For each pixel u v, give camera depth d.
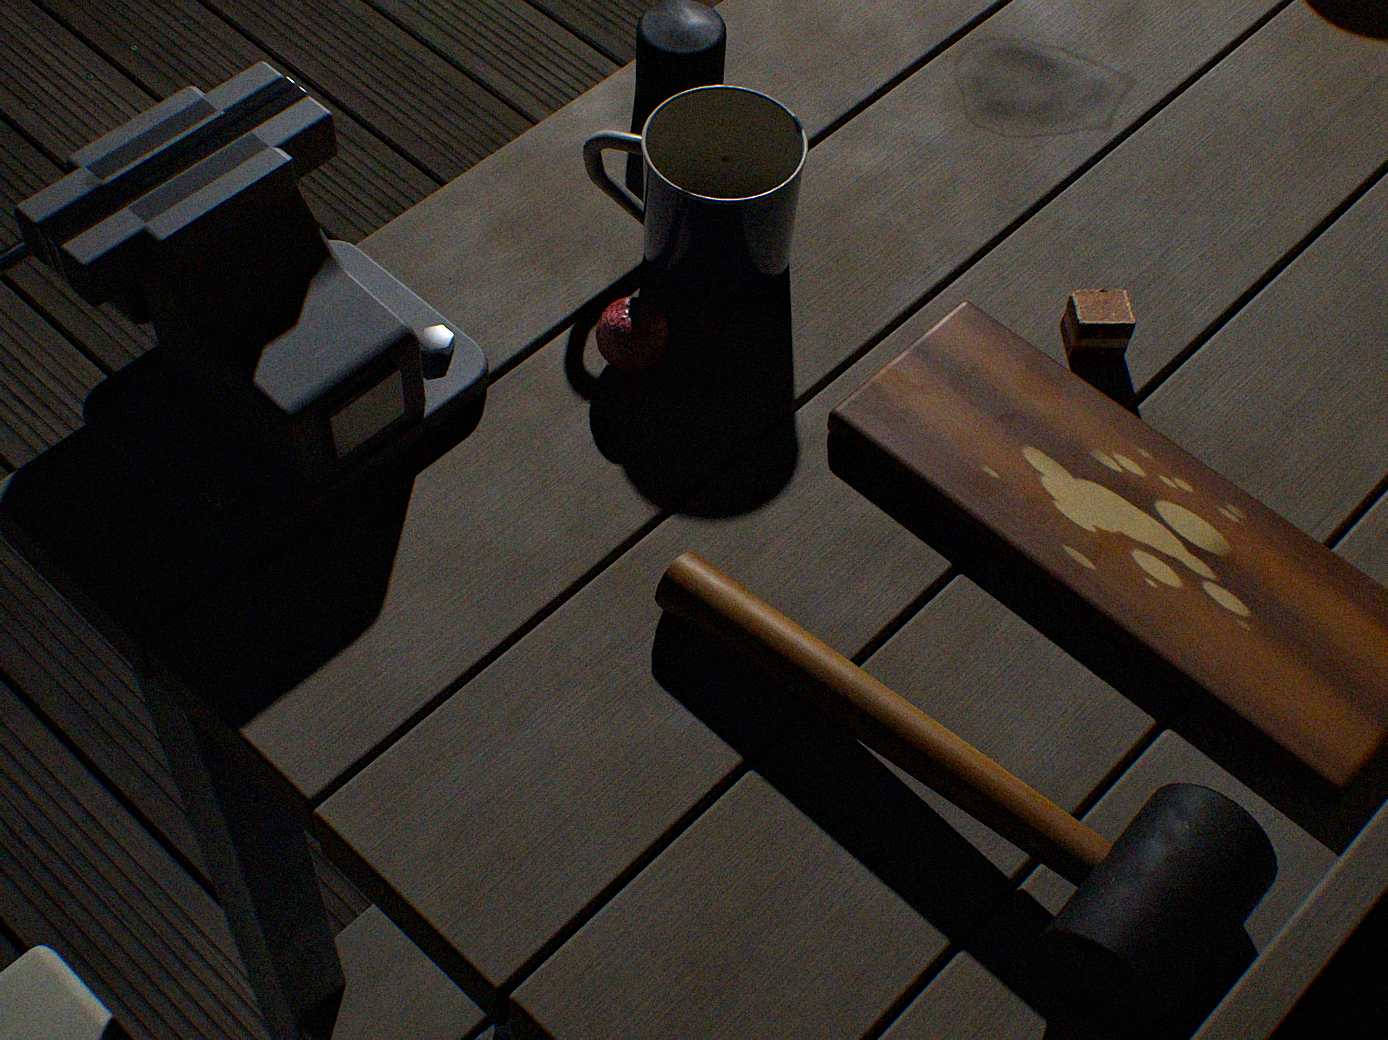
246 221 0.886
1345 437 0.979
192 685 0.865
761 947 0.804
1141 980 0.742
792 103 1.105
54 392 2.037
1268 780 0.860
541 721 0.861
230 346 0.883
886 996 0.794
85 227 0.854
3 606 1.879
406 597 0.897
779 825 0.837
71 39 2.357
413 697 0.866
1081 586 0.898
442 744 0.852
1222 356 1.007
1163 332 1.014
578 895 0.813
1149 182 1.080
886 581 0.914
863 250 1.040
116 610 0.885
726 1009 0.787
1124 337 0.989
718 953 0.801
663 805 0.839
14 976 1.112
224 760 1.073
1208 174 1.086
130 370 0.950
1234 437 0.976
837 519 0.934
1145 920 0.753
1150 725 0.875
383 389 0.896
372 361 0.890
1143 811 0.801
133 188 0.869
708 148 1.023
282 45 2.369
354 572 0.904
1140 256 1.046
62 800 1.760
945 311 1.016
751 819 0.838
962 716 0.873
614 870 0.820
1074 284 1.032
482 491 0.935
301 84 2.330
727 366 0.988
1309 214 1.071
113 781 1.774
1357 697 0.869
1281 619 0.892
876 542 0.927
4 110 2.280
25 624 1.868
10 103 2.287
